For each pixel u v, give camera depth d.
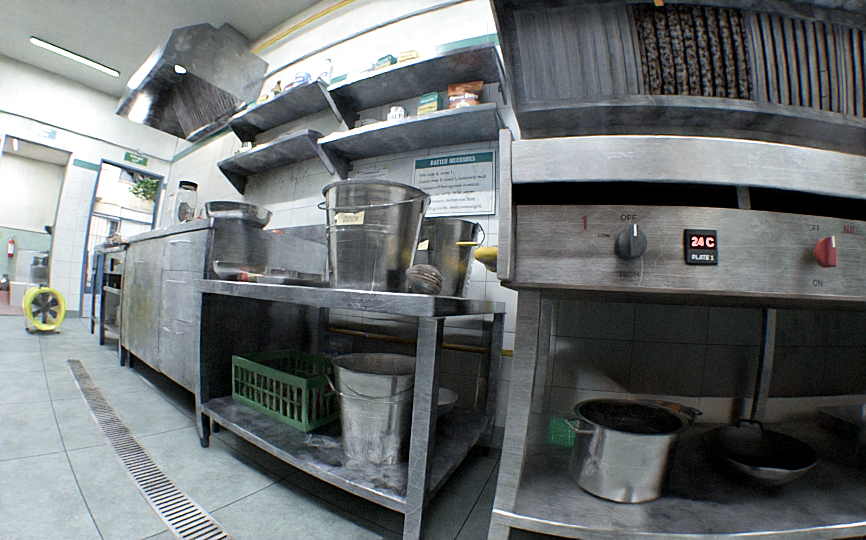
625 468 0.492
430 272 0.670
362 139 1.411
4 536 0.235
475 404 1.288
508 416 0.523
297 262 1.494
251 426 0.857
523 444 0.505
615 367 1.058
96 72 2.309
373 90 1.478
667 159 0.359
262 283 0.823
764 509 0.327
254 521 0.641
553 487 0.578
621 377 1.043
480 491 0.899
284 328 1.430
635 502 0.479
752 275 0.329
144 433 0.917
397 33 1.645
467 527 0.716
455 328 1.355
